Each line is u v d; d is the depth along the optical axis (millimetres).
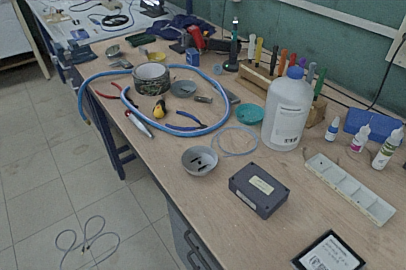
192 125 694
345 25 746
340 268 419
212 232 476
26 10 2497
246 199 504
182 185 553
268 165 592
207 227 483
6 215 1385
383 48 689
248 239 466
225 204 519
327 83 845
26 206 1425
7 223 1351
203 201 524
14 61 2338
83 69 919
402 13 623
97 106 1191
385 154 545
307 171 578
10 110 2064
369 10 679
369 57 728
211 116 721
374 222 484
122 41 1090
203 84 840
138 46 1001
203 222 491
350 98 783
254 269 428
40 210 1407
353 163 594
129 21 1263
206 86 832
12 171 1606
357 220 491
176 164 595
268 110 577
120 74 890
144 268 1188
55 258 1220
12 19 1996
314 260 429
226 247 456
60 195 1477
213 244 460
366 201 518
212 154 596
